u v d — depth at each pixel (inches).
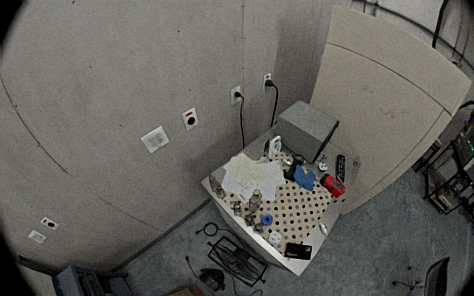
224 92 37.44
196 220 58.60
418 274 22.60
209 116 38.19
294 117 31.78
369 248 44.37
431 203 48.83
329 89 35.13
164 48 20.69
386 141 28.71
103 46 12.82
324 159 33.32
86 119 15.67
